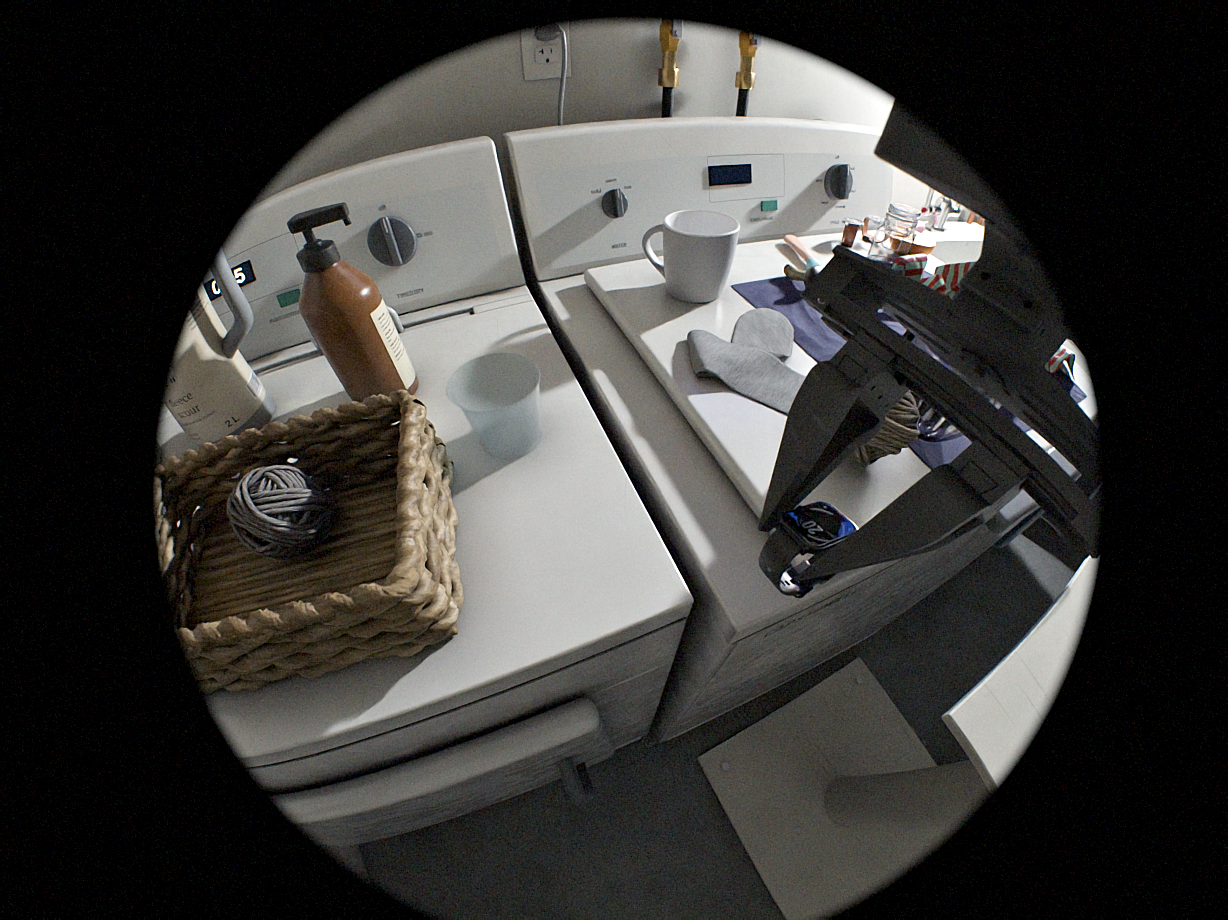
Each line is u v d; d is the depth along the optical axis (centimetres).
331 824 31.0
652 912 77.3
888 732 98.2
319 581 28.0
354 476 32.8
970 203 7.4
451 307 52.4
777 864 81.7
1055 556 128.8
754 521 31.9
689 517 32.2
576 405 40.2
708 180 56.2
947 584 124.5
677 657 46.5
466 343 47.0
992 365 12.8
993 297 10.7
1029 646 29.6
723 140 53.9
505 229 50.9
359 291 31.7
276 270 43.1
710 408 36.6
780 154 57.4
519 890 79.8
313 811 28.0
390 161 42.4
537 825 88.6
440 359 45.2
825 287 16.8
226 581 27.5
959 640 113.2
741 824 87.4
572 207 52.3
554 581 29.0
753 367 38.9
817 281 17.1
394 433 30.4
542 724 33.4
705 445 36.0
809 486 18.8
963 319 11.7
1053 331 10.9
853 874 78.5
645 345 42.7
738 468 32.5
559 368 43.8
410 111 47.2
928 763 92.6
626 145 50.4
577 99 54.2
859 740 97.5
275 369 46.1
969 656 110.0
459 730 31.1
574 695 35.8
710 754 97.1
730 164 56.0
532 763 36.8
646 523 31.9
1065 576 123.6
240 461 27.7
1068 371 42.3
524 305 52.1
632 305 47.6
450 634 26.1
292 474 26.7
